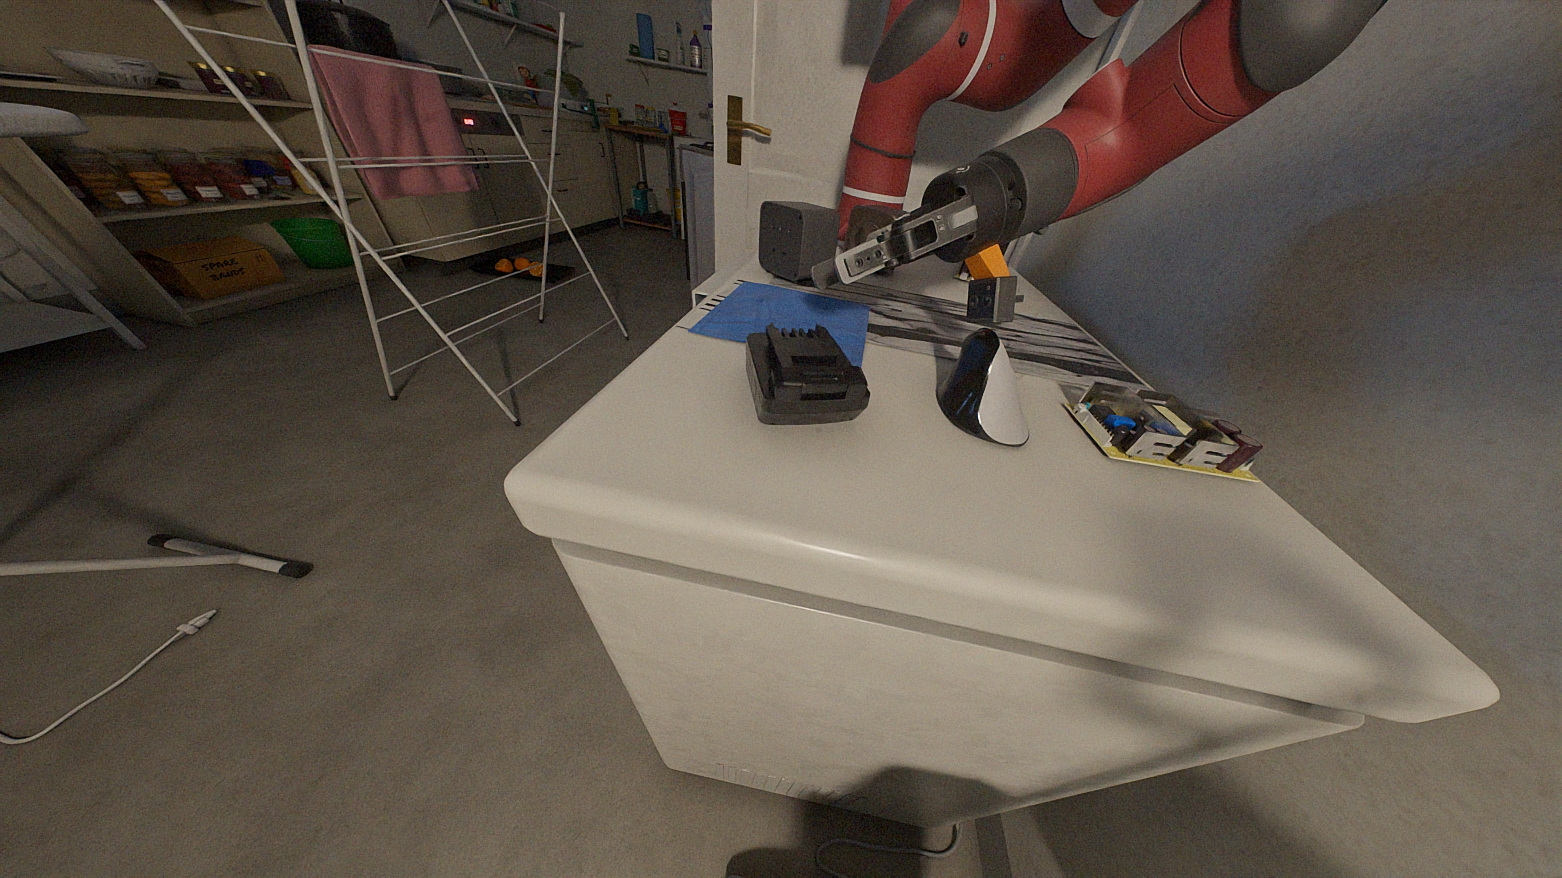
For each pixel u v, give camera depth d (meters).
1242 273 0.439
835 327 0.419
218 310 1.625
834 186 1.040
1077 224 0.788
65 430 1.098
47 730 0.641
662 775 0.710
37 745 0.629
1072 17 0.531
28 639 0.731
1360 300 0.334
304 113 1.798
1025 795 0.434
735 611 0.250
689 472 0.223
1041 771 0.368
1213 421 0.308
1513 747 0.227
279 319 1.688
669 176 3.372
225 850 0.575
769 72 0.921
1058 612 0.197
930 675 0.267
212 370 1.376
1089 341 0.516
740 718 0.411
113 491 0.979
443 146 1.262
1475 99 0.293
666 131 3.395
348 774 0.654
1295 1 0.204
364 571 0.915
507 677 0.792
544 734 0.731
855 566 0.199
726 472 0.228
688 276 2.049
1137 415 0.320
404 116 1.137
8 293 1.320
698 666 0.327
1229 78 0.236
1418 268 0.304
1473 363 0.269
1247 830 0.337
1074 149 0.299
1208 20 0.233
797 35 0.872
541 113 2.617
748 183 1.069
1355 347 0.331
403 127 1.142
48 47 1.276
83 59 1.272
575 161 3.029
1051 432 0.318
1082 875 0.483
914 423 0.299
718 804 0.690
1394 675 0.191
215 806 0.606
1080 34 0.547
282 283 1.797
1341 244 0.355
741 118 0.977
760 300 0.451
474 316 1.960
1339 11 0.201
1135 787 0.440
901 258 0.282
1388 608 0.219
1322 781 0.299
